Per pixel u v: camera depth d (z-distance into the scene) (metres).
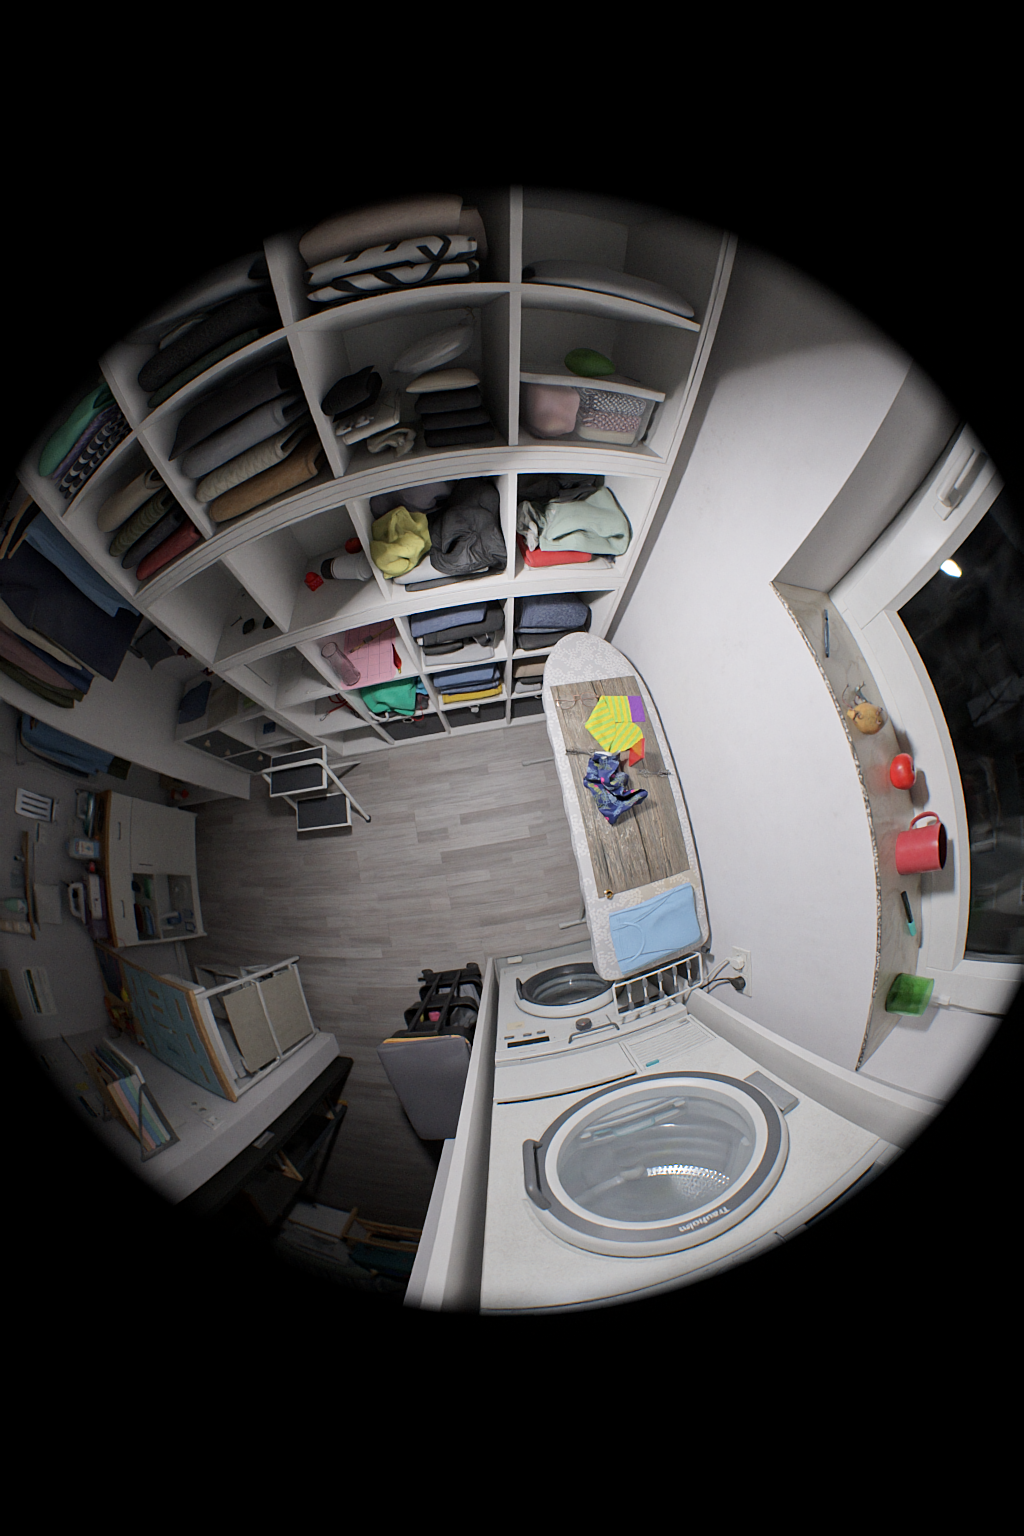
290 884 1.570
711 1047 0.436
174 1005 0.531
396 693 1.308
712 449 0.380
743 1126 0.178
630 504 0.644
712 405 0.299
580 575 0.818
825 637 0.364
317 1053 1.037
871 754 0.300
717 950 0.707
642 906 0.735
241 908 1.491
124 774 1.014
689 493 0.519
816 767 0.395
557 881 1.611
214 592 0.722
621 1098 0.357
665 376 0.285
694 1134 0.290
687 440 0.428
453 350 0.245
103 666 0.398
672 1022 0.613
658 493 0.543
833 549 0.297
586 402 0.366
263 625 0.756
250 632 0.779
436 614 0.973
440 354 0.243
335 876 1.600
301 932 1.479
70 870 0.528
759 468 0.304
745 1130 0.167
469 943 1.505
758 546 0.403
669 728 0.925
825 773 0.374
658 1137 0.332
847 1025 0.196
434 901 1.575
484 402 0.507
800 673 0.403
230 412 0.176
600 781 0.822
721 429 0.324
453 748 1.841
